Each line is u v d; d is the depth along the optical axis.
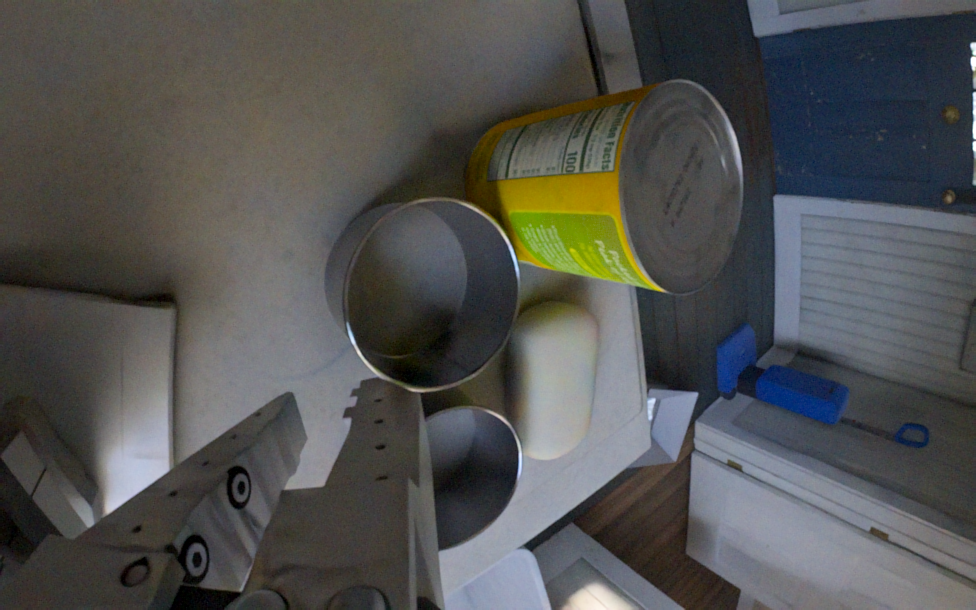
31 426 0.111
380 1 0.166
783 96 1.887
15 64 0.097
